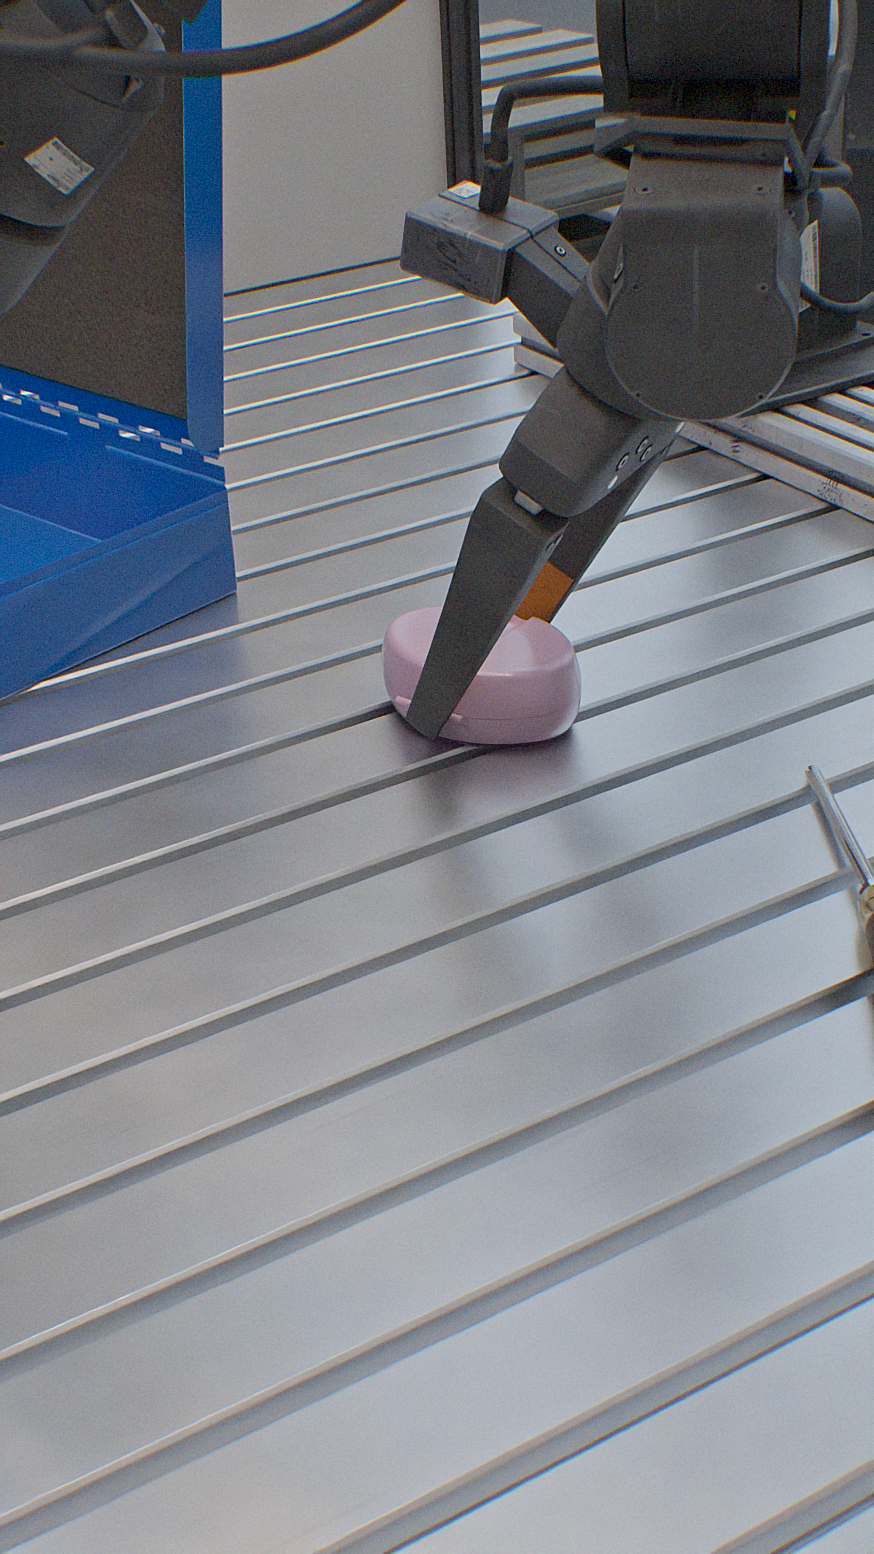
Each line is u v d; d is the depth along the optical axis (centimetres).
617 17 64.3
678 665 90.9
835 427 106.6
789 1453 52.6
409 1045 68.1
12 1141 64.7
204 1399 55.1
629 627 94.7
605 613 95.8
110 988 71.6
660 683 89.8
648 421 74.9
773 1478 52.0
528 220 76.2
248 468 113.7
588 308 73.1
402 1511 51.7
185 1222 61.1
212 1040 68.8
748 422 109.3
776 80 67.3
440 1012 69.5
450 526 105.4
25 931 74.9
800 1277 58.0
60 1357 56.6
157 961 72.9
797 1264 58.5
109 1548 51.0
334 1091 66.9
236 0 134.4
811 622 94.0
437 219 75.3
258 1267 60.7
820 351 113.6
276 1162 63.3
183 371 95.8
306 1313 57.7
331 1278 58.8
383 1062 67.6
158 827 80.9
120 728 88.8
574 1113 65.3
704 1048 67.4
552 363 123.3
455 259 75.4
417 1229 60.4
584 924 73.7
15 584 89.6
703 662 91.0
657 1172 62.1
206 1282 59.8
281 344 132.3
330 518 107.1
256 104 138.0
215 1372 55.9
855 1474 52.1
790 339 64.6
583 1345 56.1
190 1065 67.6
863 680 88.9
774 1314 56.9
